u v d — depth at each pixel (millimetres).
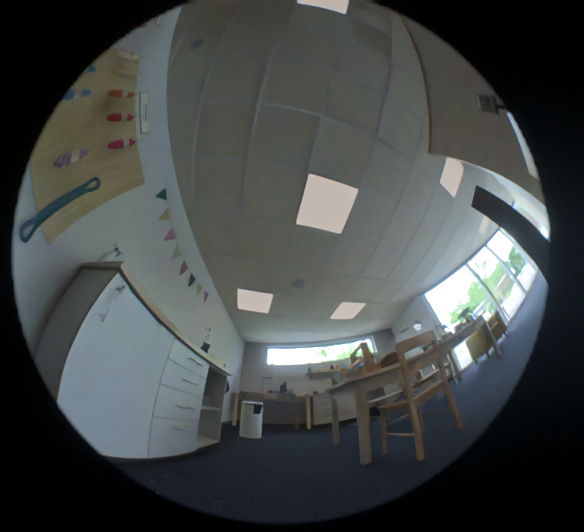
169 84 656
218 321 2427
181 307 1503
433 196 1388
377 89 750
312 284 2366
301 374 2995
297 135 1199
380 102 850
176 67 513
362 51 430
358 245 1930
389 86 679
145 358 399
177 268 1511
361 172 1377
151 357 436
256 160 1350
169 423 315
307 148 1275
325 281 2328
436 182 1265
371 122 1025
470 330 670
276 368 3164
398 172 1310
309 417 1798
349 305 2720
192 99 868
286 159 1349
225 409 1819
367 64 554
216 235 1868
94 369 132
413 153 1127
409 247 1923
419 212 1570
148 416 235
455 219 1526
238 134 1183
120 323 330
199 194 1543
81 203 340
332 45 457
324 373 2947
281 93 926
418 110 756
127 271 392
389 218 1671
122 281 380
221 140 1207
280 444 859
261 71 752
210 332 2087
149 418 232
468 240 1734
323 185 1489
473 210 1326
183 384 576
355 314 2936
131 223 856
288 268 2175
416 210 1559
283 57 633
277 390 2526
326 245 1941
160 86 587
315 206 1633
